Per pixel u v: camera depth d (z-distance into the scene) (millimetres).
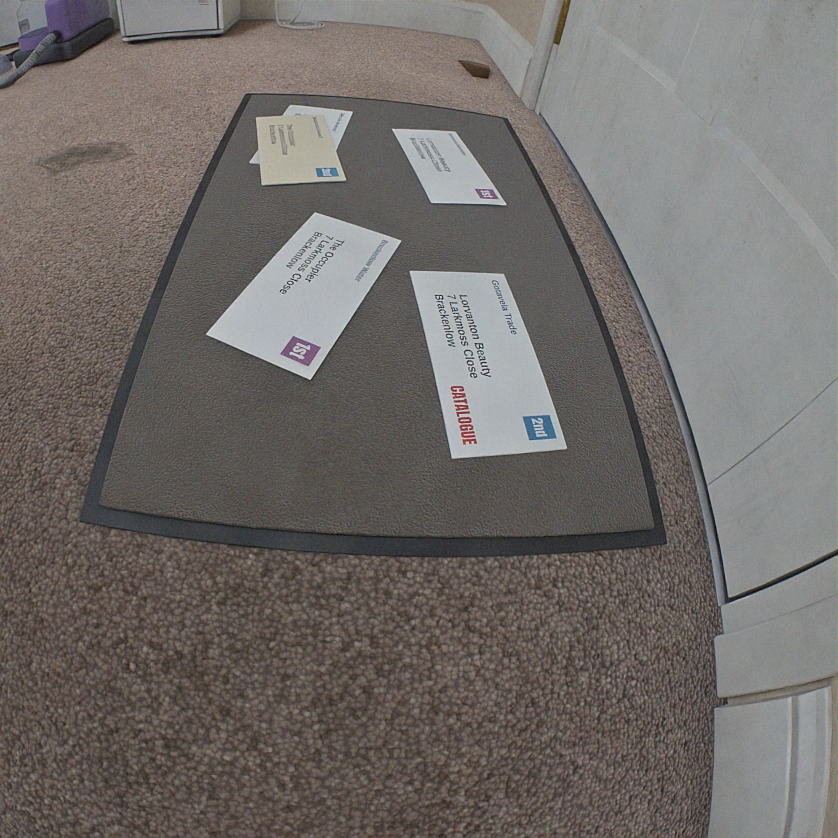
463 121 771
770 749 168
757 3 229
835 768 106
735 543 307
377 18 1189
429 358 448
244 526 351
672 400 437
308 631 309
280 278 497
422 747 258
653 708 259
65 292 490
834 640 158
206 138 698
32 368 428
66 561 324
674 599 313
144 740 251
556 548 346
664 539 346
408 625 313
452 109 809
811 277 243
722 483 342
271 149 659
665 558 336
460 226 573
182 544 342
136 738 251
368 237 542
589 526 353
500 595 326
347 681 288
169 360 435
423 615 317
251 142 680
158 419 398
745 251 325
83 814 208
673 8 363
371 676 290
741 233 329
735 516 315
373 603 323
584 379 442
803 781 122
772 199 281
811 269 243
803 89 213
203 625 307
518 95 902
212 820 220
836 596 171
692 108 376
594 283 537
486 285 509
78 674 273
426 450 392
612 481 377
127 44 1084
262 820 223
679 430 415
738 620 275
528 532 351
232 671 288
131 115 763
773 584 274
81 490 360
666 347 459
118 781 229
